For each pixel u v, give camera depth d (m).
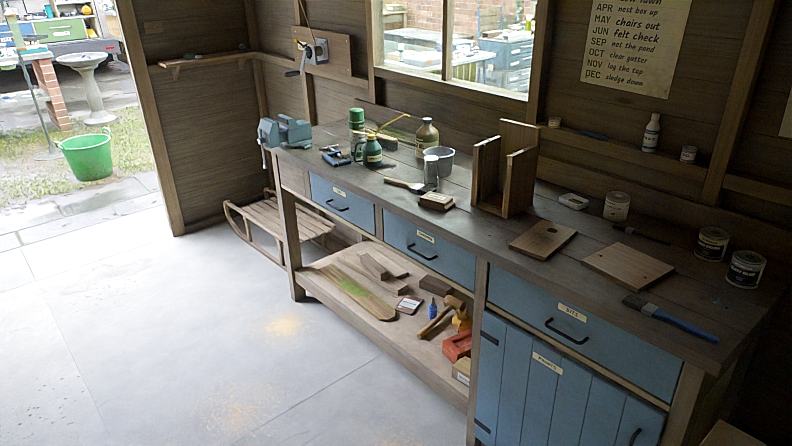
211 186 3.600
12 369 2.427
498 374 1.708
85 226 3.675
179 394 2.272
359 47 2.660
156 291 2.956
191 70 3.251
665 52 1.571
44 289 2.995
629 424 1.367
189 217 3.573
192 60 3.070
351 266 2.747
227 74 3.407
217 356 2.478
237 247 3.371
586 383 1.434
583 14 1.725
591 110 1.813
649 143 1.652
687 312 1.266
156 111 3.155
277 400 2.231
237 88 3.483
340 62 2.707
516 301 1.562
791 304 1.533
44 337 2.623
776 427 1.680
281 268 3.142
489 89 2.111
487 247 1.553
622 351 1.331
